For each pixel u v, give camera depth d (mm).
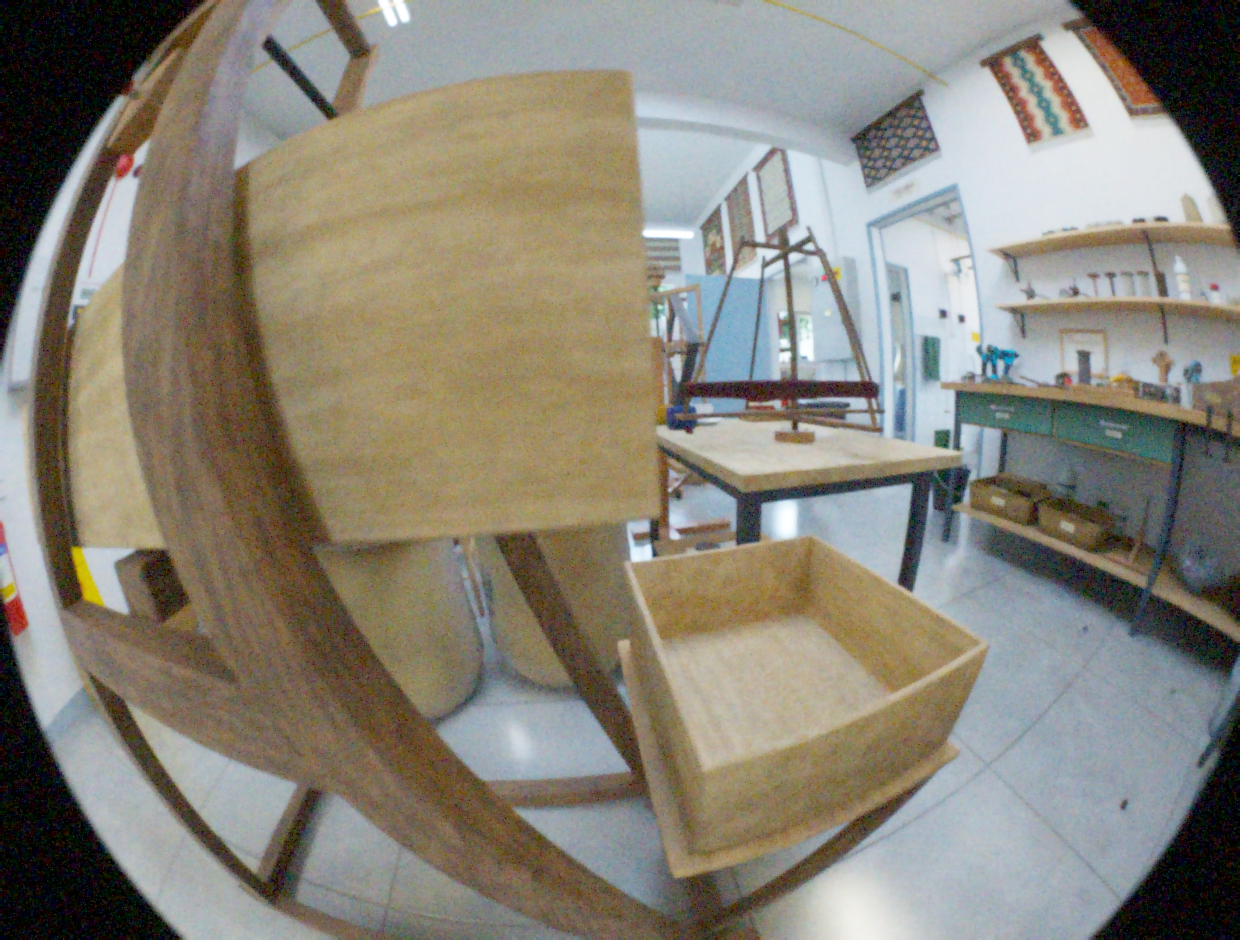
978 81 782
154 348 52
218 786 341
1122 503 817
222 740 82
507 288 114
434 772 113
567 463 130
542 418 125
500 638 907
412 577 718
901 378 6878
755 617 524
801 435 850
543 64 1469
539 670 900
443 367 116
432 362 115
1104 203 501
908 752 231
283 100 875
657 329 2865
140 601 92
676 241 6222
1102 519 842
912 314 3299
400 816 100
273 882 198
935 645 284
